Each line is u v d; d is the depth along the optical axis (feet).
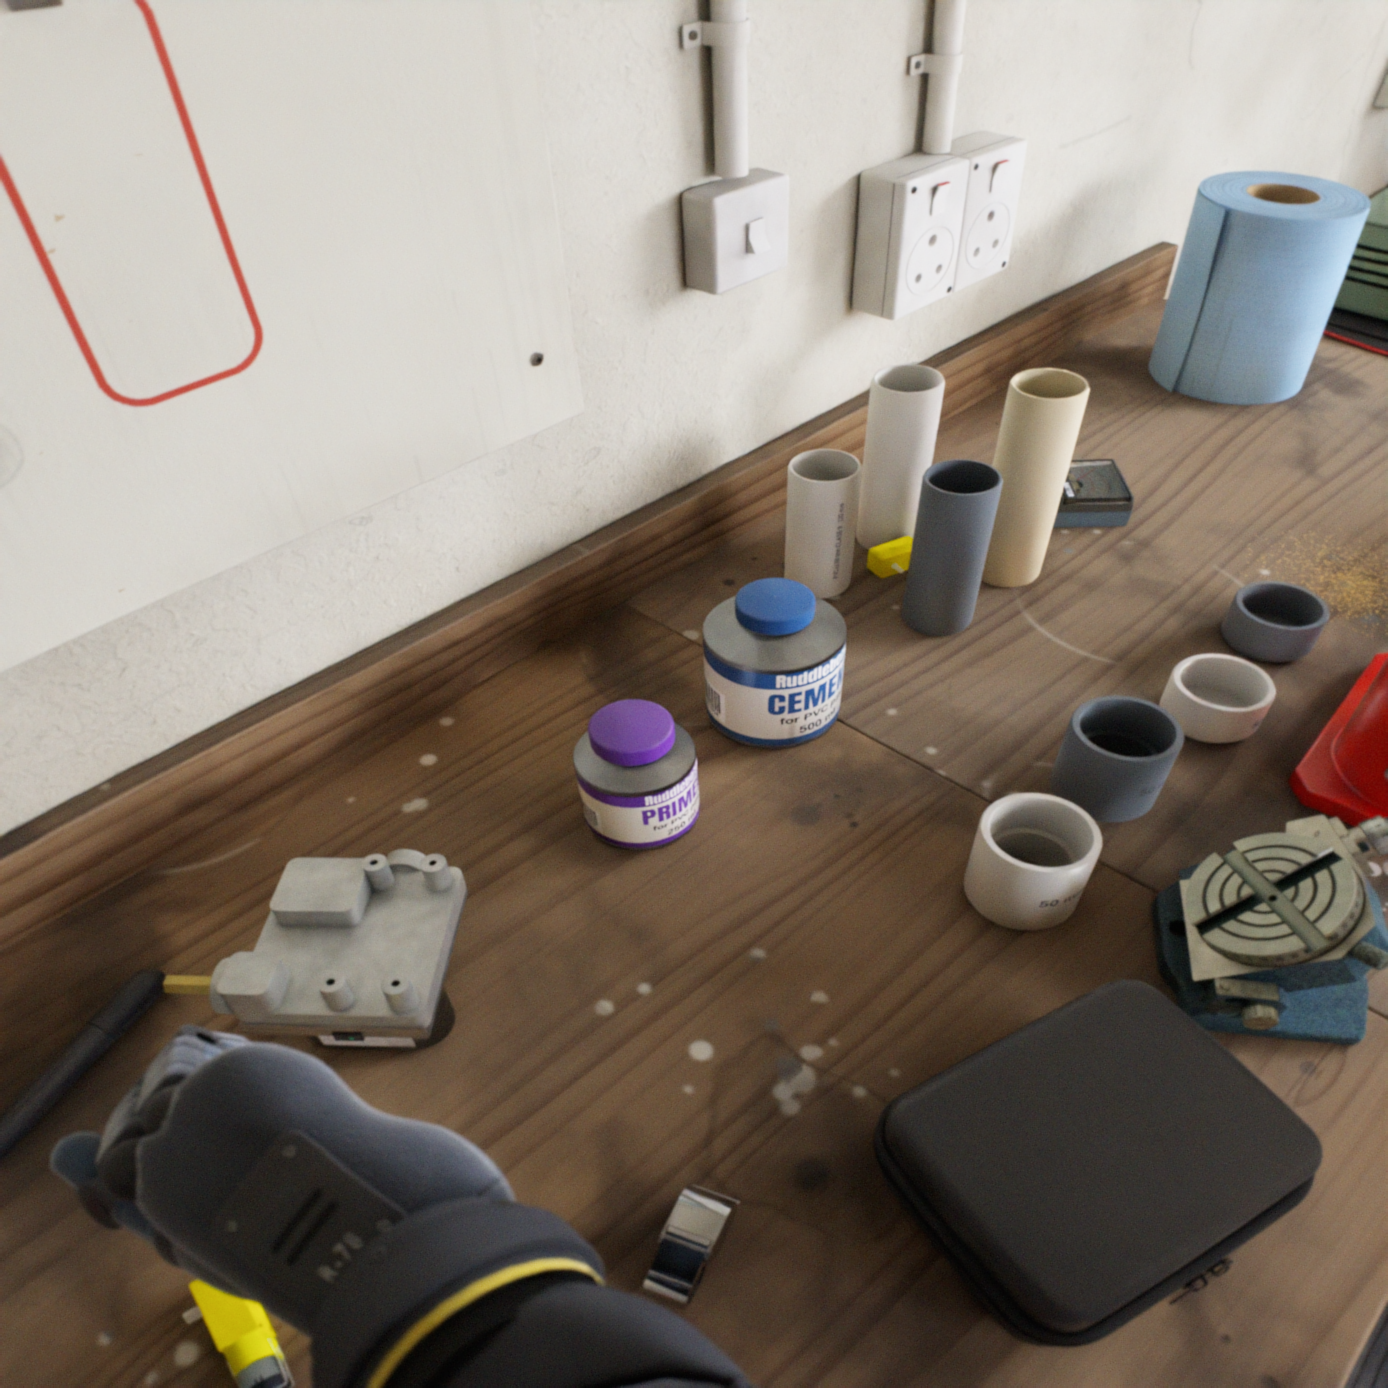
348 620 2.315
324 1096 0.898
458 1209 0.801
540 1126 1.788
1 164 1.343
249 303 1.678
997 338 3.365
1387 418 3.342
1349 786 2.179
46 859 2.040
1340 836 1.842
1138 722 2.205
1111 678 2.523
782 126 2.371
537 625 2.628
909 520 2.842
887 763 2.354
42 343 1.504
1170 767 2.114
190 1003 1.987
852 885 2.118
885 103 2.548
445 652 2.463
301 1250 0.823
